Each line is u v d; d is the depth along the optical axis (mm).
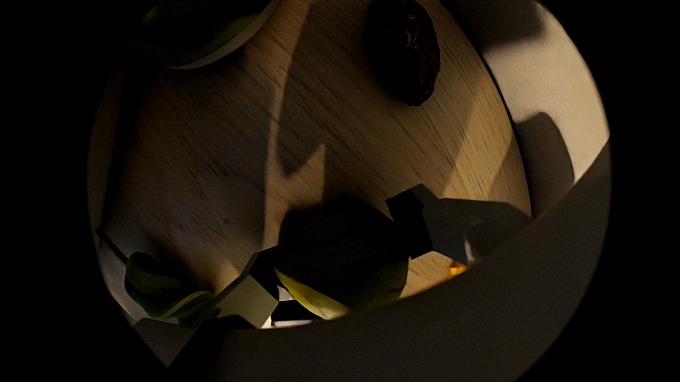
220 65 60
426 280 111
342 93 72
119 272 77
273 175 77
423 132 81
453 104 79
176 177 70
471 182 93
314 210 85
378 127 78
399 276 50
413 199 57
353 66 69
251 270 60
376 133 79
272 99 69
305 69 67
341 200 85
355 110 75
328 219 57
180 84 58
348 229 53
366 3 60
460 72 75
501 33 53
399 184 87
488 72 77
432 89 61
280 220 84
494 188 98
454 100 79
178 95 60
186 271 85
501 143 90
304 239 52
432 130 82
